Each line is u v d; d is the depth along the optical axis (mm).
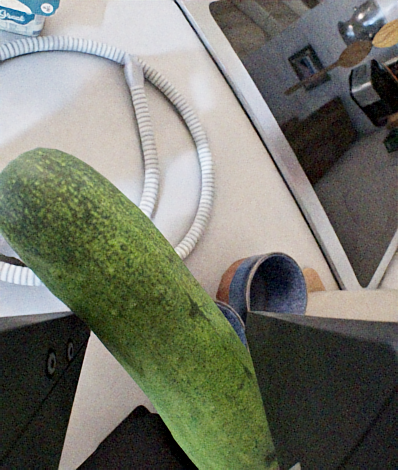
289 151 449
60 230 86
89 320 99
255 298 379
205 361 104
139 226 100
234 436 108
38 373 72
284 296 362
